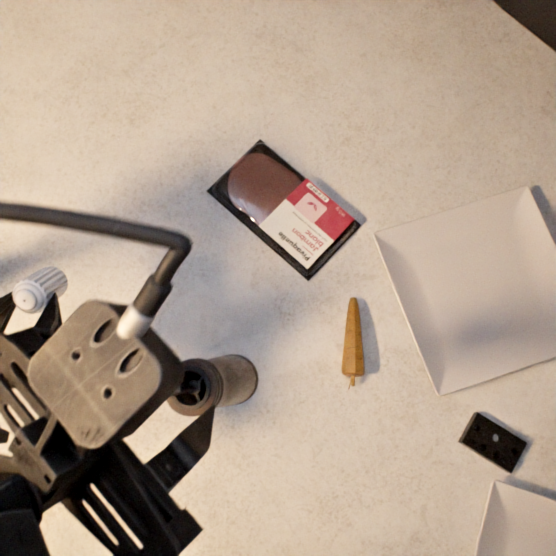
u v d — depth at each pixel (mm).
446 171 827
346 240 796
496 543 703
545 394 756
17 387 281
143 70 857
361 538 712
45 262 787
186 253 177
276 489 724
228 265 790
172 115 841
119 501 262
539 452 739
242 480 726
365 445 738
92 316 201
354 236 802
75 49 863
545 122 848
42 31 869
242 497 721
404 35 878
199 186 816
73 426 201
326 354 764
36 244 792
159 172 820
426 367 739
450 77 862
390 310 779
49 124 834
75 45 865
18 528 218
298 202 790
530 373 762
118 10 880
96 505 272
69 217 169
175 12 881
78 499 279
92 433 199
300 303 779
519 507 711
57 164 820
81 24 873
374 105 850
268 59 864
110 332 201
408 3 891
